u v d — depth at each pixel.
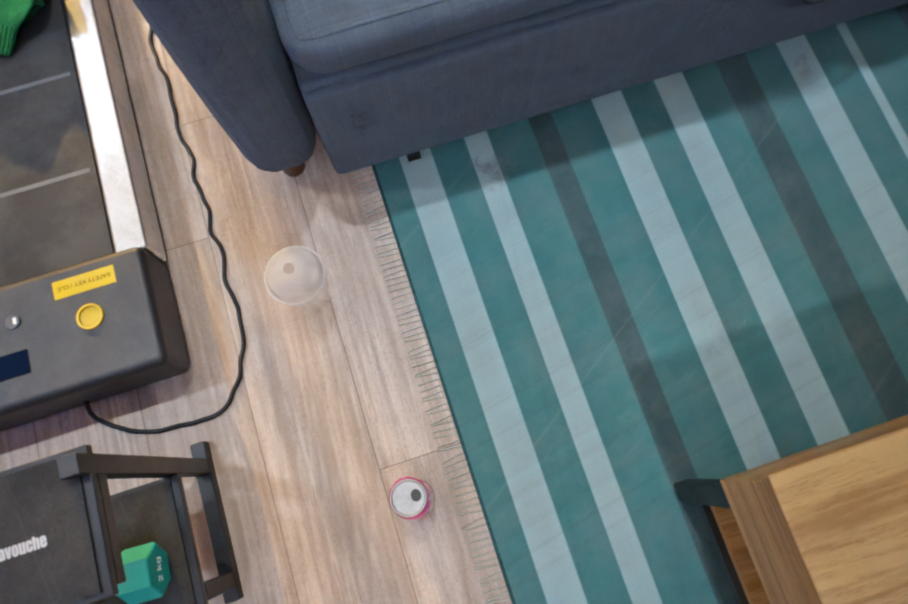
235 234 1.210
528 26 0.962
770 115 1.249
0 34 1.166
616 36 1.034
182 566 0.926
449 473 1.102
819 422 1.110
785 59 1.277
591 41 1.025
